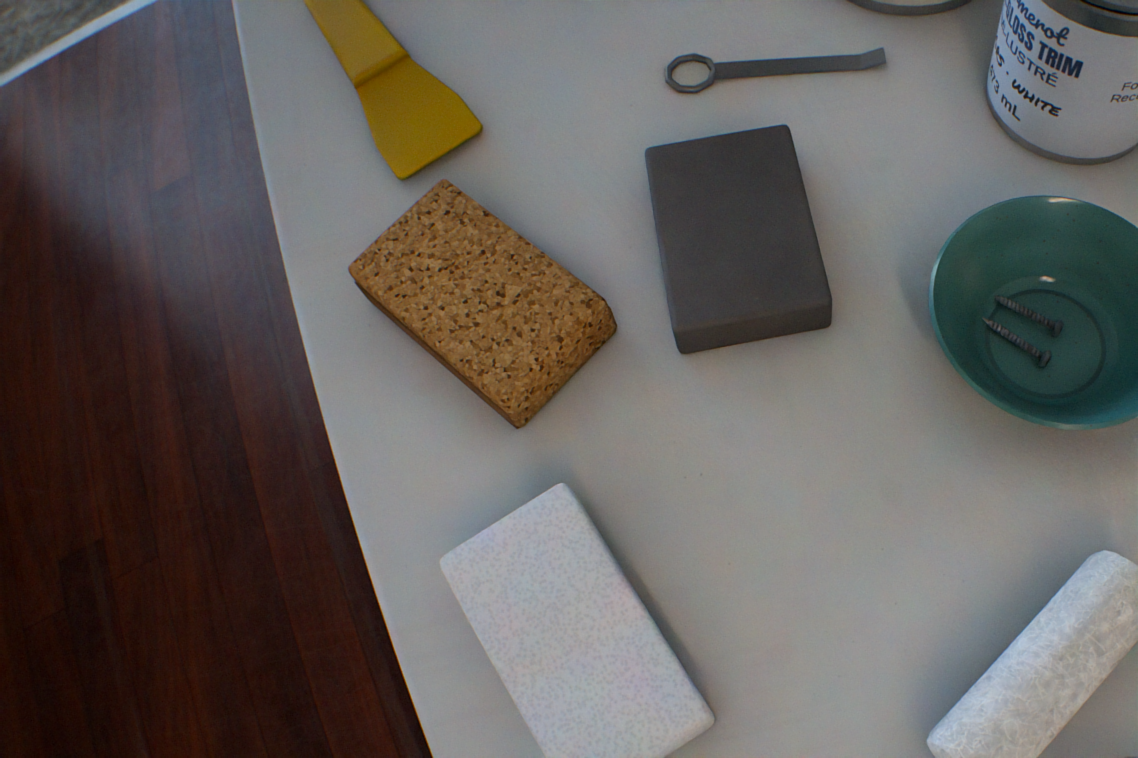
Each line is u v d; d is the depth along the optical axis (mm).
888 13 475
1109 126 419
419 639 368
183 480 1156
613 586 351
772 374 408
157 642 1087
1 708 1047
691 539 384
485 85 456
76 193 1304
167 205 1295
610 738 333
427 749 1063
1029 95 417
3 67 1402
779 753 359
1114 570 350
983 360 400
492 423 397
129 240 1274
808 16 474
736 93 456
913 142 449
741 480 392
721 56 463
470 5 475
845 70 461
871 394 406
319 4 460
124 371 1204
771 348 411
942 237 432
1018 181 443
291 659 1088
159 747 1046
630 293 418
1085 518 391
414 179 437
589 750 332
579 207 432
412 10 474
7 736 1036
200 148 1330
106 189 1306
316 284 417
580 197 434
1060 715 336
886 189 439
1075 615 344
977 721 332
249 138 1335
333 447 394
